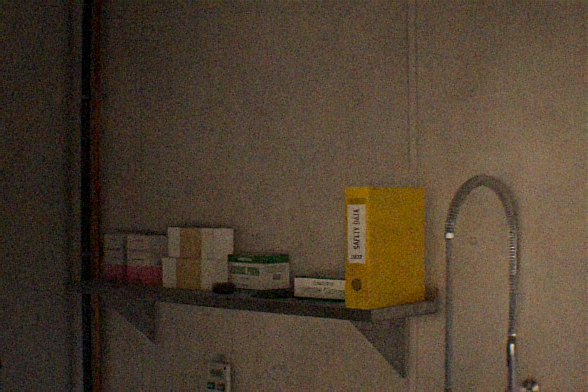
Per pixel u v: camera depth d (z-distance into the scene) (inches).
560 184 104.24
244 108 134.41
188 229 130.21
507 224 108.38
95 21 153.30
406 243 111.36
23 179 153.51
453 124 113.05
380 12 119.84
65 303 158.93
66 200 159.43
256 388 132.54
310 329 126.53
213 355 137.89
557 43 104.51
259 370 132.21
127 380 150.04
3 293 150.47
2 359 150.00
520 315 107.14
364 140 121.28
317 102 126.14
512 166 108.05
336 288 112.76
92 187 155.79
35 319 154.66
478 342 110.54
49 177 157.08
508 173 108.37
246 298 117.38
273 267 124.39
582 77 102.61
